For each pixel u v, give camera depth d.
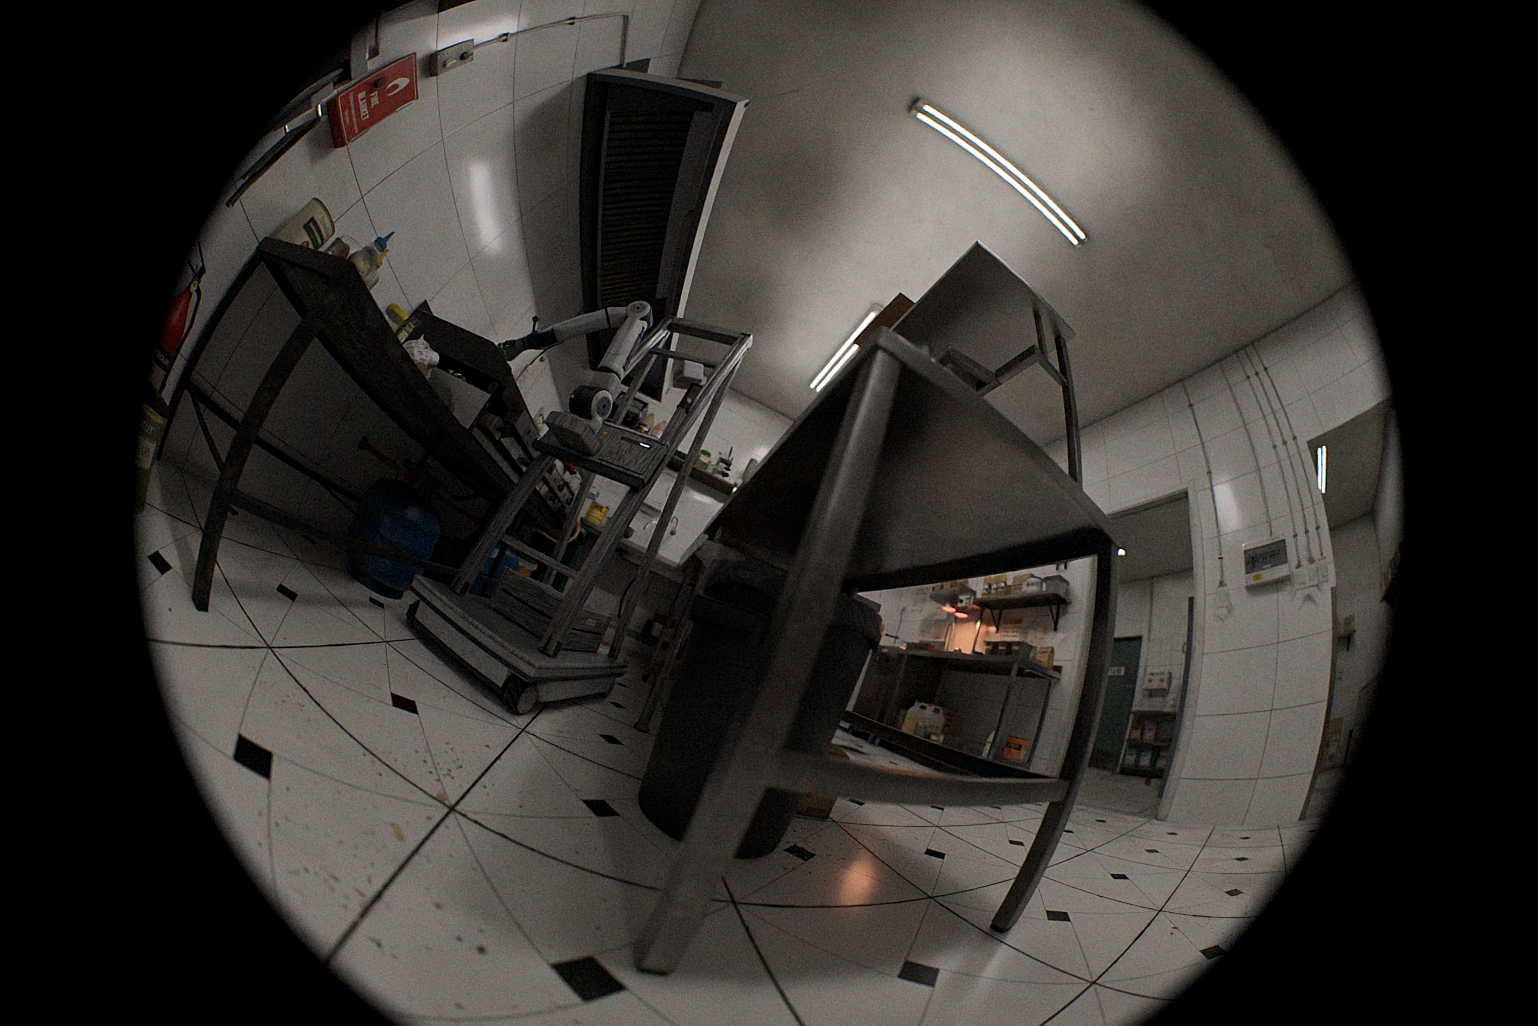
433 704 0.559
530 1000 0.085
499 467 1.335
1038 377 2.537
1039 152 1.104
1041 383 2.571
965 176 1.475
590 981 0.149
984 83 0.883
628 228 1.988
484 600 1.171
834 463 0.424
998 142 1.181
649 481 1.250
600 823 0.509
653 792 0.623
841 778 0.330
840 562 0.377
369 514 0.842
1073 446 0.729
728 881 0.466
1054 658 2.192
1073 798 0.425
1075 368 2.268
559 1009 0.090
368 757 0.270
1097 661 0.526
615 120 1.179
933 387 0.493
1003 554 0.922
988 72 0.807
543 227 1.456
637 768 0.852
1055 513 0.673
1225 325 1.099
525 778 0.528
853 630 0.716
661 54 1.011
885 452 0.743
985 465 0.649
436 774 0.363
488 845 0.293
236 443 0.159
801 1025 0.144
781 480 1.026
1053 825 0.411
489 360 1.050
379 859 0.134
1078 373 2.289
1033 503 0.680
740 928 0.336
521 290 1.637
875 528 1.082
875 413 0.438
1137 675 3.659
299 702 0.219
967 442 0.617
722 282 2.939
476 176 0.816
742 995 0.191
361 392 0.883
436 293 1.046
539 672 0.829
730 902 0.402
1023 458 0.533
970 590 3.035
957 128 1.180
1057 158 1.073
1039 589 2.430
